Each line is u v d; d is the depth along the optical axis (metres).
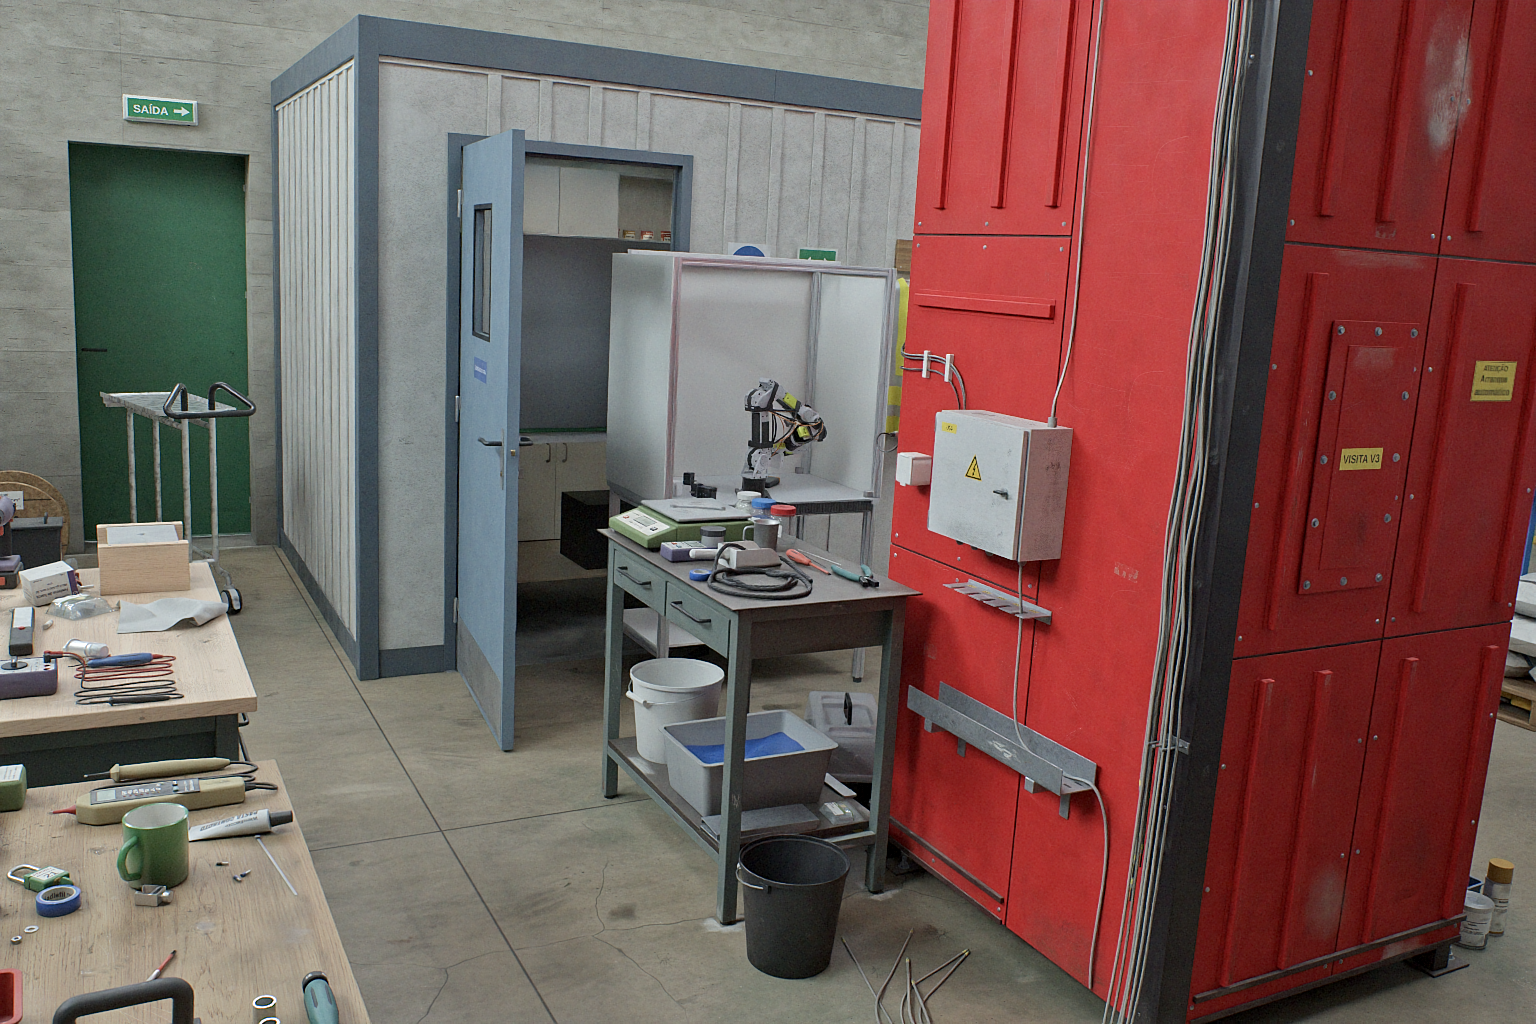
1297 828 2.825
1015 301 3.045
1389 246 2.617
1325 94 2.452
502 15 7.090
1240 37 2.392
